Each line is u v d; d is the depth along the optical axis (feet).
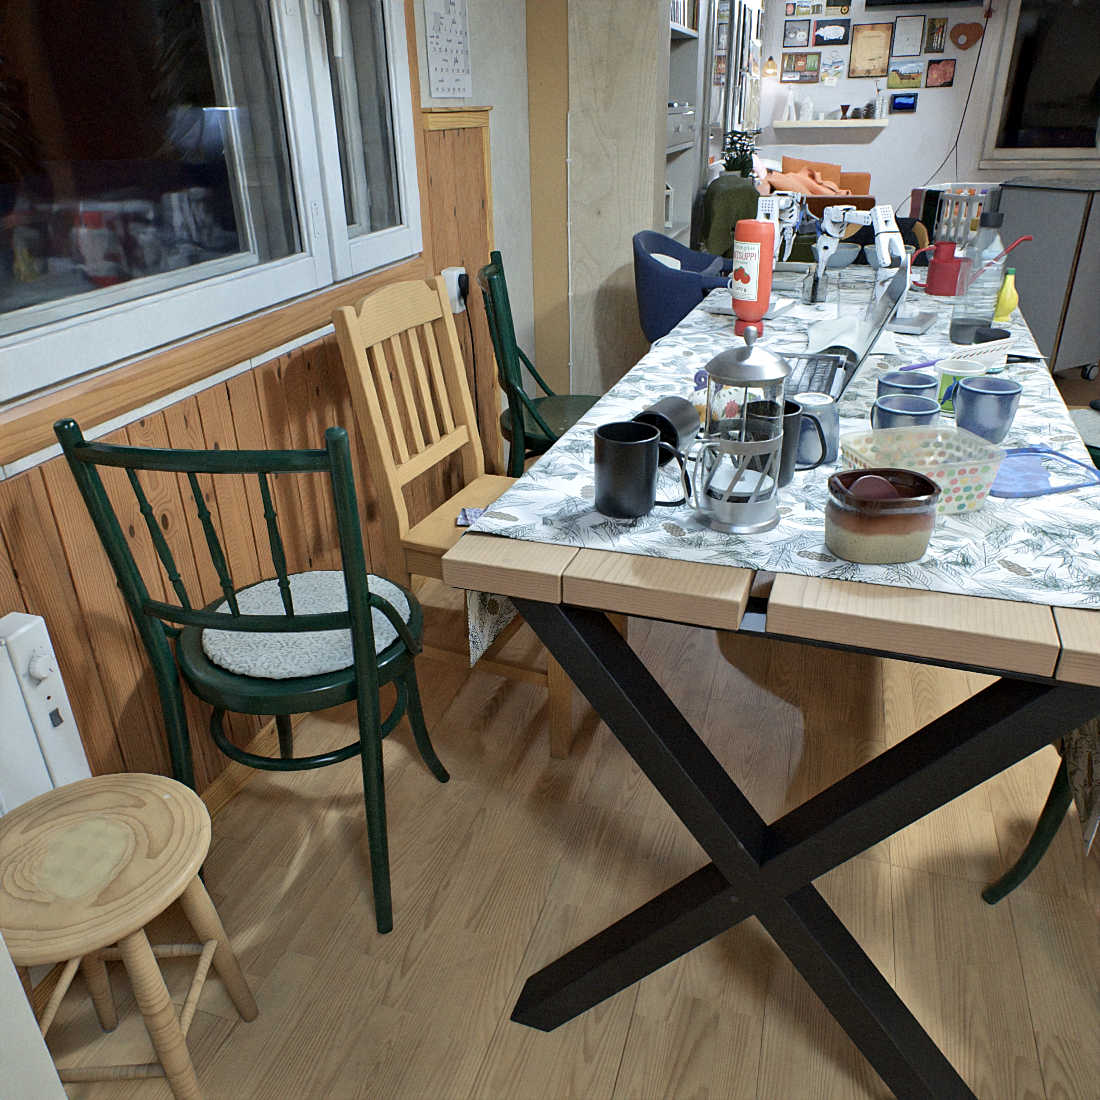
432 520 6.328
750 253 6.556
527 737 6.514
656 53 9.494
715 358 3.626
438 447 6.517
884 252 7.046
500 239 9.738
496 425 10.132
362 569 4.146
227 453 3.777
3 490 4.038
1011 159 24.379
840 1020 3.807
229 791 5.920
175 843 3.610
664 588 3.372
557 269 10.786
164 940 4.983
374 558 7.610
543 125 10.139
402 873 5.383
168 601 5.185
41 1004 4.557
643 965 4.076
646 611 3.428
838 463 4.463
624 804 5.873
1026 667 3.040
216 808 5.802
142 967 3.477
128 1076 3.693
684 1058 4.309
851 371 5.158
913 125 24.702
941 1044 4.347
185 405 5.133
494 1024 4.488
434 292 6.453
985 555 3.548
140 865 3.508
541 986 4.491
